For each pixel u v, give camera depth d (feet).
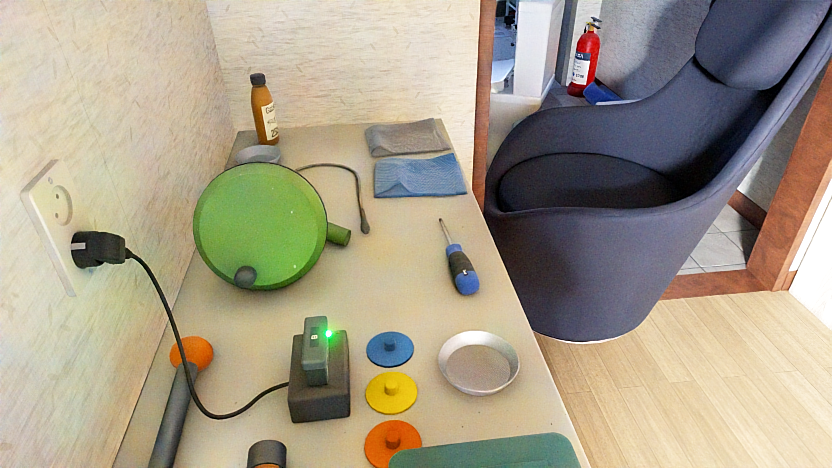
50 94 1.798
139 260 2.048
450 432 1.923
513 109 7.835
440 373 2.145
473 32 4.196
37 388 1.604
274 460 1.733
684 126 5.490
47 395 1.648
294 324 2.391
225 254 2.389
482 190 4.948
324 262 2.763
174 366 2.111
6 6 1.621
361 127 4.194
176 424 1.855
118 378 2.092
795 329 5.637
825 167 5.300
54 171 1.724
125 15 2.453
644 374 5.169
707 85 5.268
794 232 5.731
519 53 7.360
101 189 2.078
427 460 1.562
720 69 4.585
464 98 4.475
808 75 3.993
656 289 5.019
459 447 1.594
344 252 2.832
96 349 1.946
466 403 2.024
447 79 4.371
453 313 2.430
